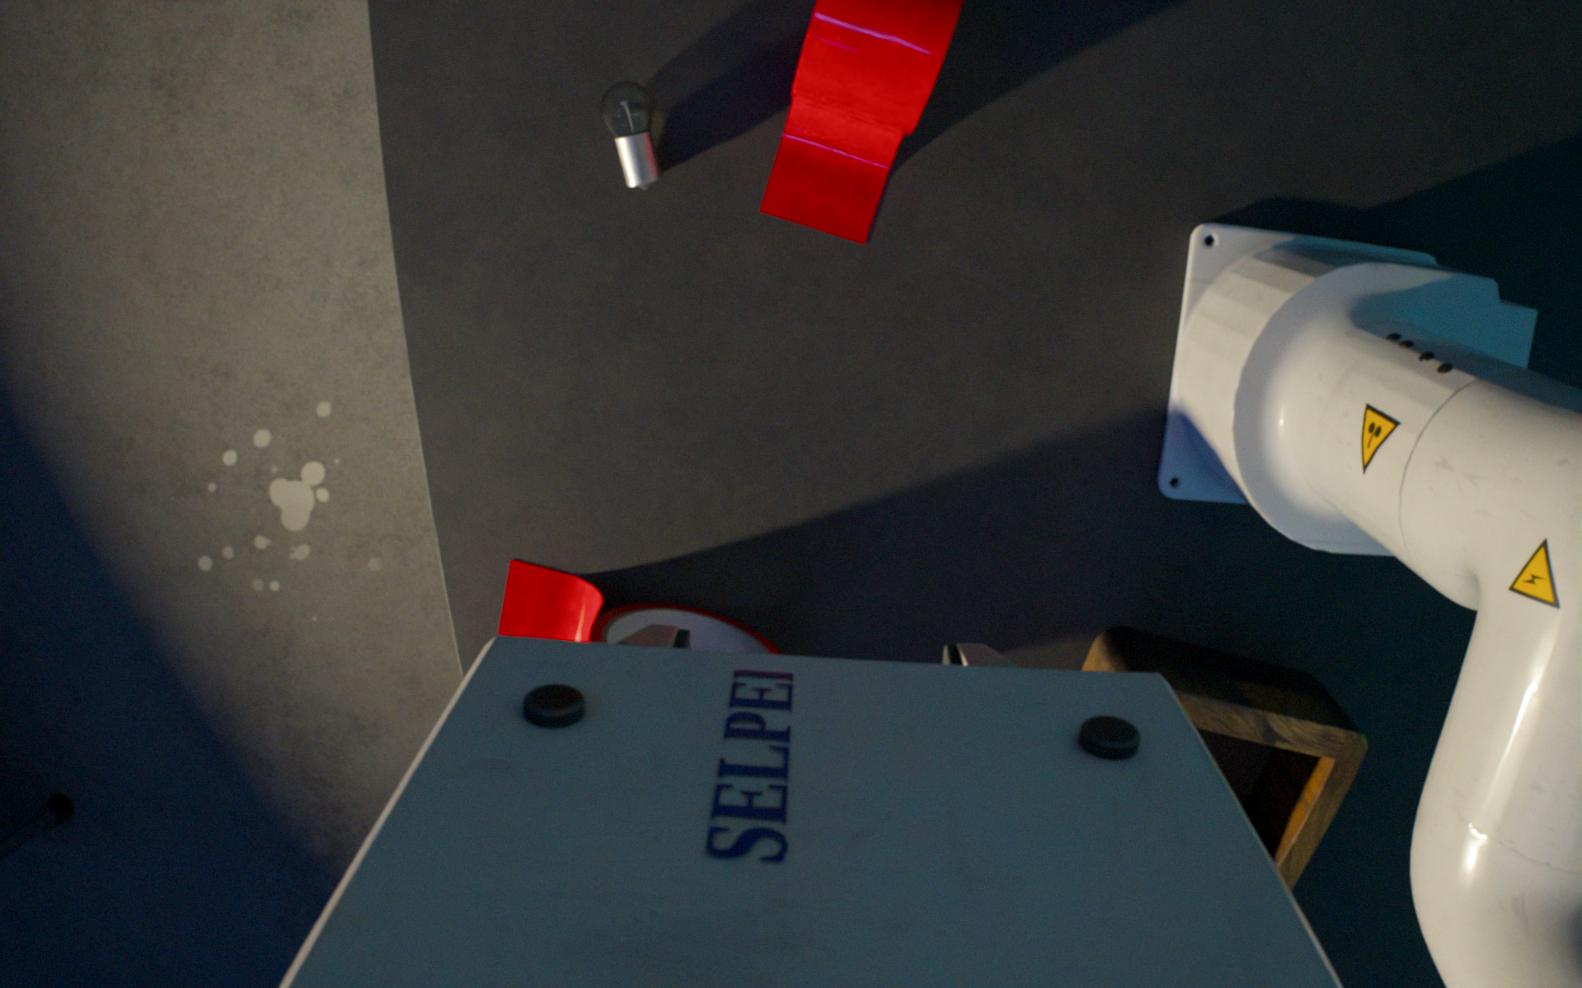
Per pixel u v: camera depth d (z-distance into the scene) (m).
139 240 1.360
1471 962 0.240
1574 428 0.239
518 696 0.104
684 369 0.481
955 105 0.439
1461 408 0.288
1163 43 0.426
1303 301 0.386
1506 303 0.389
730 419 0.488
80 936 1.804
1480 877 0.248
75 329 1.404
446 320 0.477
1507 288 0.451
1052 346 0.471
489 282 0.471
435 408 0.491
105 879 1.745
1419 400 0.309
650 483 0.499
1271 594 0.506
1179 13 0.421
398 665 1.557
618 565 0.513
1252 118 0.434
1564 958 0.221
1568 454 0.235
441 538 0.512
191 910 1.753
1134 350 0.470
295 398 1.429
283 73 1.284
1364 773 0.539
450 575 0.518
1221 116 0.435
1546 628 0.231
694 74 0.439
